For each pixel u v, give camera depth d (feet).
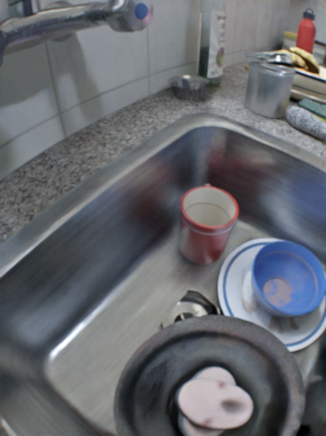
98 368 0.945
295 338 0.951
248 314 1.071
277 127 1.219
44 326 0.908
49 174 0.956
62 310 0.968
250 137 1.139
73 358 0.968
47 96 0.954
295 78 1.376
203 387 0.739
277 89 1.150
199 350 0.937
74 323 1.051
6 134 0.886
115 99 1.293
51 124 1.052
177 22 1.300
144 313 1.125
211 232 1.081
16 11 0.471
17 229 0.766
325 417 0.527
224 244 1.207
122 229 1.084
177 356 0.922
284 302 1.096
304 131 1.184
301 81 1.363
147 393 0.822
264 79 1.140
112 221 1.002
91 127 1.208
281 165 1.114
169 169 1.184
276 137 1.132
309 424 0.577
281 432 0.583
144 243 1.292
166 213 1.357
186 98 1.405
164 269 1.281
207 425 0.642
